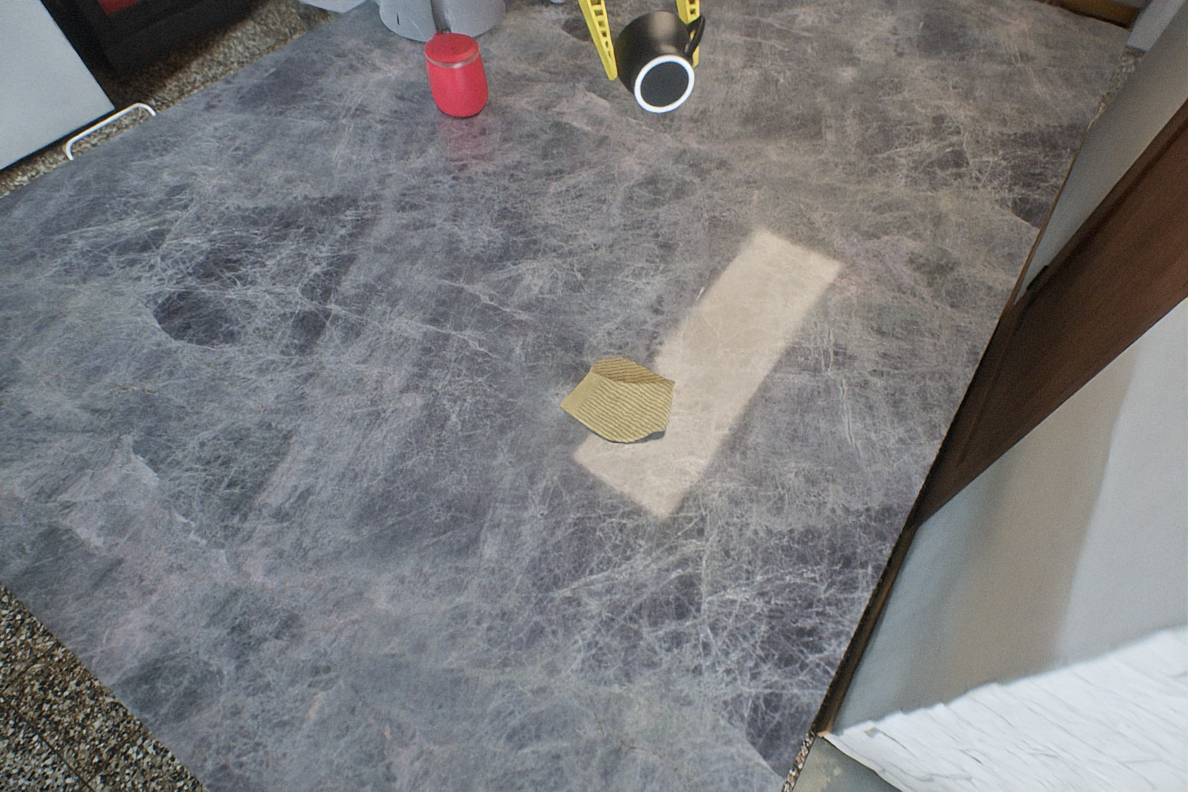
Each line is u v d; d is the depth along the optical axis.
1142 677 0.603
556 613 0.652
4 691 1.388
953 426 1.842
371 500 0.710
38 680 1.402
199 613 0.639
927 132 1.108
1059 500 0.892
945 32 1.287
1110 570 0.677
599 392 0.788
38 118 2.225
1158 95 1.686
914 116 1.131
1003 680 0.767
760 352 0.840
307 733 0.586
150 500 0.700
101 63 2.590
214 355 0.806
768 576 0.680
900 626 1.272
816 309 0.883
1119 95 2.256
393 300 0.865
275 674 0.611
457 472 0.732
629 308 0.872
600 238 0.942
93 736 1.348
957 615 1.017
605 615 0.652
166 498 0.702
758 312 0.877
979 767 1.006
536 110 1.102
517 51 1.196
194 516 0.692
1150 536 0.643
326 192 0.973
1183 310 0.852
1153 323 0.925
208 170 0.990
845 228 0.972
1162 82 1.727
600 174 1.019
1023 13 1.338
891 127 1.112
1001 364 1.750
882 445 0.771
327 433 0.753
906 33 1.280
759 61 1.208
